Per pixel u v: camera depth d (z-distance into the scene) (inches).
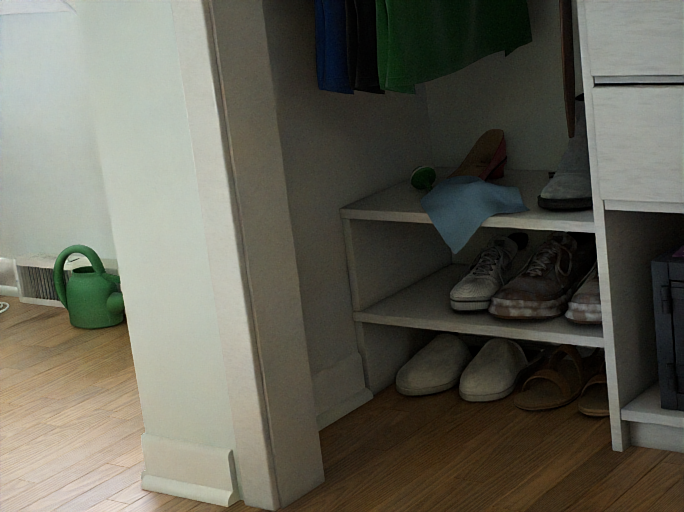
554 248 109.36
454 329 108.74
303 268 109.31
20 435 116.49
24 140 149.79
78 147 145.54
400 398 114.38
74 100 144.07
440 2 100.73
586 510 92.31
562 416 107.13
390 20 95.34
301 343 98.24
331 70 99.10
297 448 98.57
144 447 103.32
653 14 89.43
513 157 117.29
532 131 115.66
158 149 95.51
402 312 112.26
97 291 140.07
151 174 96.48
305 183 108.91
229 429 98.74
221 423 99.03
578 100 108.31
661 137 91.32
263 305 94.97
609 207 95.57
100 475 106.89
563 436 103.68
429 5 98.67
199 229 95.34
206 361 98.25
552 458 100.36
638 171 92.84
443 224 106.27
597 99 93.12
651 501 92.42
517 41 108.72
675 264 94.98
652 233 101.50
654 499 92.64
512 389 112.60
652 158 92.05
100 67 96.51
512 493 95.91
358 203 112.66
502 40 108.16
